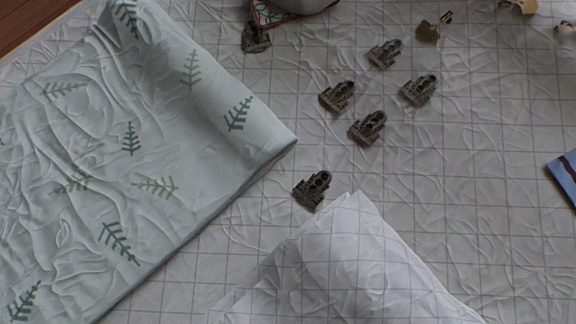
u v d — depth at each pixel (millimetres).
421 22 441
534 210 394
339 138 416
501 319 372
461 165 407
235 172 400
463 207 398
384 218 397
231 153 400
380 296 325
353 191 403
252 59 443
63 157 412
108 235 391
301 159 413
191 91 408
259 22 447
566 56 428
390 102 423
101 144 413
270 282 347
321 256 334
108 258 386
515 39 434
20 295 379
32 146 413
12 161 410
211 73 409
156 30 418
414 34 441
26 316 374
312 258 335
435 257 387
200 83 405
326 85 431
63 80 425
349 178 406
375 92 427
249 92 414
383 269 331
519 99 421
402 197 401
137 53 424
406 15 448
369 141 410
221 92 402
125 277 384
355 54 439
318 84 432
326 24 449
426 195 401
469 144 412
